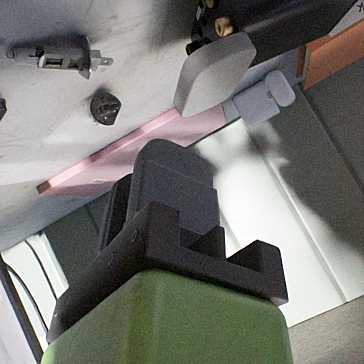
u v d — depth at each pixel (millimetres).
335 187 513
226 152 550
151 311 86
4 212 417
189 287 95
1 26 157
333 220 513
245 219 541
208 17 212
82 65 188
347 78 513
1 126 235
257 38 200
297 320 521
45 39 178
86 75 185
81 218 603
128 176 184
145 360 79
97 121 254
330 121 517
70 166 378
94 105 255
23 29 165
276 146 533
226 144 550
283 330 105
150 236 98
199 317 91
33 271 621
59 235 611
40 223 565
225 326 94
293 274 524
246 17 184
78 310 129
